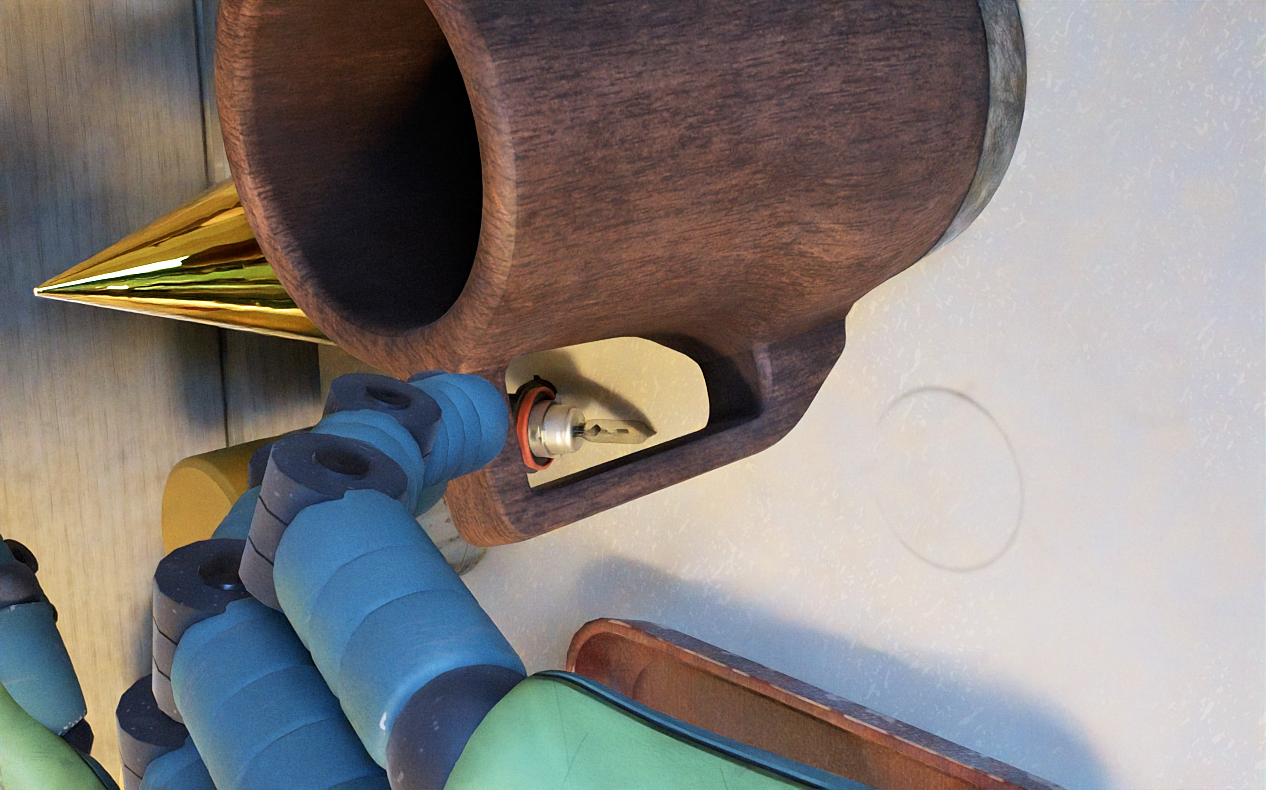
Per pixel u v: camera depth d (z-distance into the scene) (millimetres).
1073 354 459
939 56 409
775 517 556
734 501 569
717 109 372
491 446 200
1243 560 435
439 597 151
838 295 428
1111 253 444
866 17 392
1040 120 451
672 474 408
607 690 141
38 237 651
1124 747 475
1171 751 464
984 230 472
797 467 544
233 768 164
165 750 192
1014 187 462
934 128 411
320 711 165
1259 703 441
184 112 680
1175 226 429
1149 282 438
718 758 134
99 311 675
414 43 436
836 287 422
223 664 172
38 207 649
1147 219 434
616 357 597
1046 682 490
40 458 673
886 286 501
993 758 510
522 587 668
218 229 570
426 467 190
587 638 609
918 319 495
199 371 712
